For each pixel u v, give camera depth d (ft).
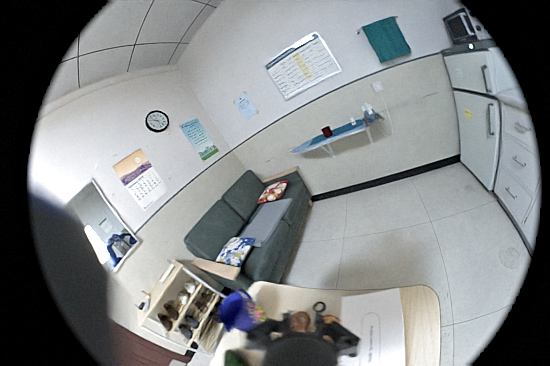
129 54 2.255
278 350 0.261
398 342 0.407
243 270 3.421
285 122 5.181
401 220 3.566
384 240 3.464
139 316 1.890
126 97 2.999
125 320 1.751
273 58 3.836
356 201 5.341
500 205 1.425
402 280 2.372
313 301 1.132
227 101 5.337
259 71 4.278
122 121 2.954
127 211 2.897
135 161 3.310
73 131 1.536
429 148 3.690
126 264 2.468
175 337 2.597
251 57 4.012
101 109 2.278
